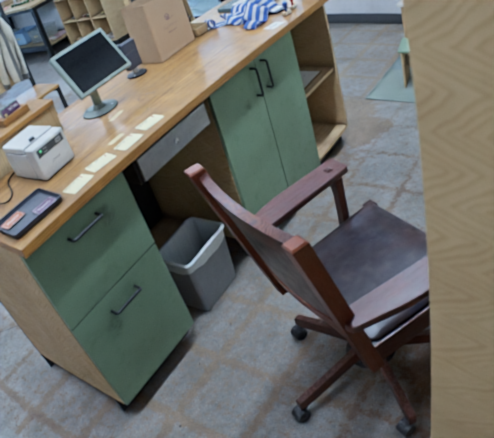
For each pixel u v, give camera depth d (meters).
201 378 2.088
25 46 6.912
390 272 1.628
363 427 1.745
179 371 2.142
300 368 2.012
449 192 0.417
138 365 1.955
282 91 2.448
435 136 0.392
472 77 0.343
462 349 0.531
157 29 2.269
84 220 1.646
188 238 2.439
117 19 6.041
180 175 2.476
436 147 0.397
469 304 0.484
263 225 1.207
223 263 2.394
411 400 1.775
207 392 2.027
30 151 1.645
